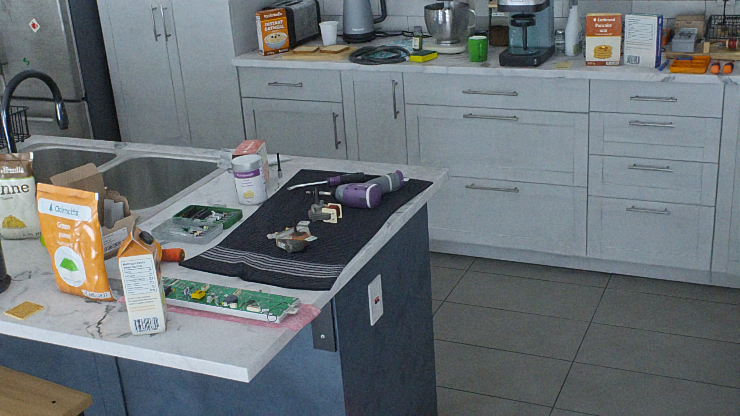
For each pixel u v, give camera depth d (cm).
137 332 186.4
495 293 389.3
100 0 449.4
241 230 232.6
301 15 439.6
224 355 177.0
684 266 376.0
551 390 319.7
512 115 382.9
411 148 408.2
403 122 405.1
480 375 331.6
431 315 283.2
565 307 373.8
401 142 409.2
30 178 233.2
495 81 380.5
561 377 326.7
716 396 309.6
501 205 401.1
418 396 279.2
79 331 190.1
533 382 325.0
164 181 299.7
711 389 313.5
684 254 375.1
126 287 182.5
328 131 423.8
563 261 406.0
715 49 367.0
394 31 456.3
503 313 372.8
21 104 465.7
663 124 354.7
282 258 215.7
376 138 414.7
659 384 318.5
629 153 368.3
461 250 425.4
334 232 227.8
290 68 418.9
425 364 282.3
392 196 247.8
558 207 390.4
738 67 348.1
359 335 234.4
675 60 358.0
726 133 349.9
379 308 243.2
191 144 458.9
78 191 196.5
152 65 451.9
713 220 364.1
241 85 433.3
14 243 236.7
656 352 337.6
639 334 350.2
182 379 252.2
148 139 470.2
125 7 445.9
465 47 402.7
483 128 391.4
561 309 372.5
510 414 308.3
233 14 424.5
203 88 444.3
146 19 443.3
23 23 445.4
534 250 401.5
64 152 314.0
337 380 228.0
